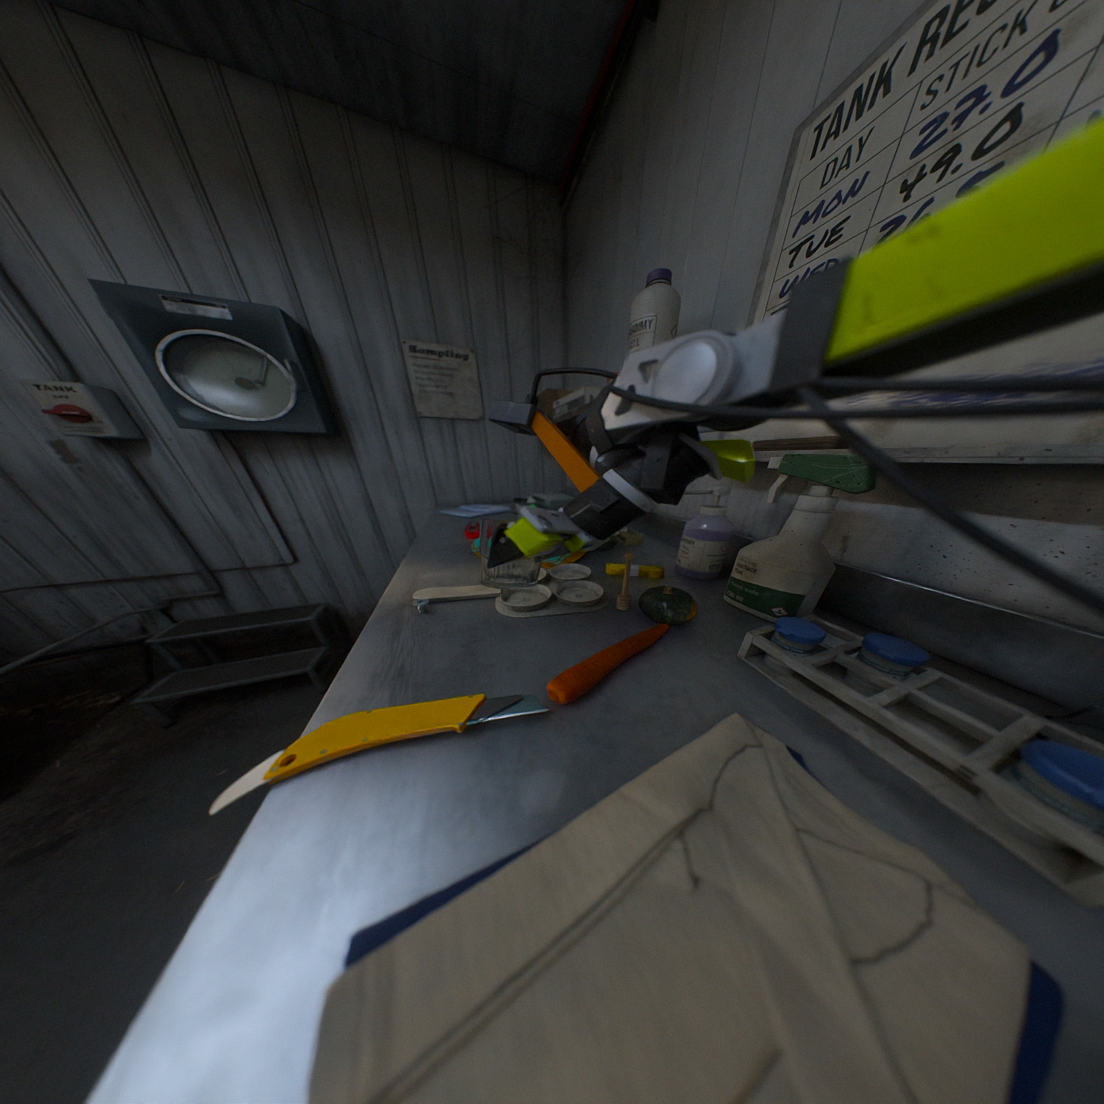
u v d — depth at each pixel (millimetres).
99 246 679
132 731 938
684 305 548
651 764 188
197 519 972
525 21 563
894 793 173
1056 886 136
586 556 594
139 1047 97
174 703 1046
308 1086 86
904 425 294
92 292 706
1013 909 129
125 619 1032
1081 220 67
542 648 303
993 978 106
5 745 889
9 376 721
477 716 206
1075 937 121
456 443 1134
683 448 188
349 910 126
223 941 118
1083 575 227
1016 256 74
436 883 135
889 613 329
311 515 1079
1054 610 240
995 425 245
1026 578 250
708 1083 88
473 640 315
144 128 635
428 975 106
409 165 782
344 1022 96
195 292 758
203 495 949
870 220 294
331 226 784
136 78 607
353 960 110
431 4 543
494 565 242
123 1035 447
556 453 238
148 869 626
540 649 301
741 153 411
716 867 133
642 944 116
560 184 880
